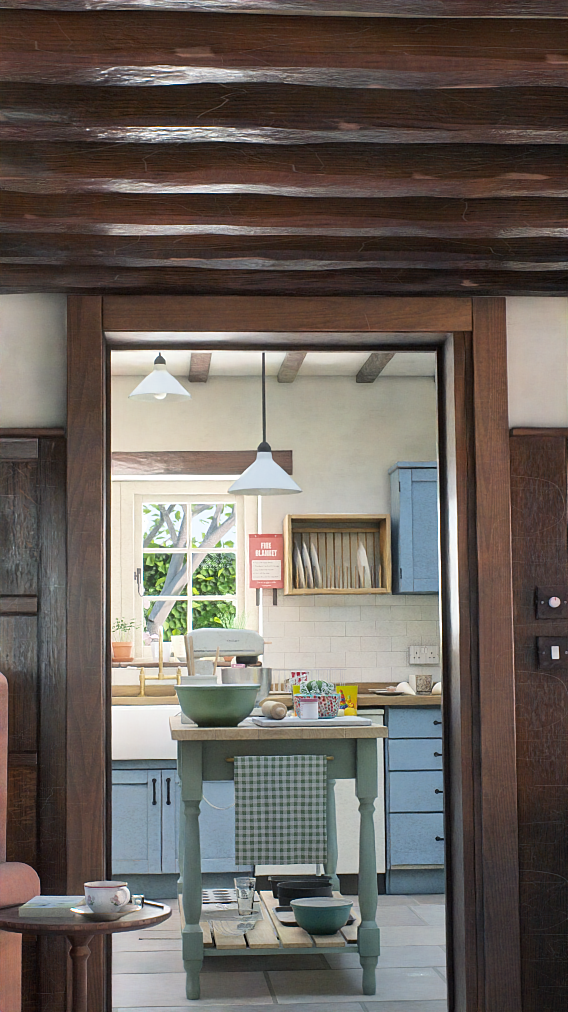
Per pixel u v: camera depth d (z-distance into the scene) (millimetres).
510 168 3561
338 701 5964
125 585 8989
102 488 4559
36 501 4555
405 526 8532
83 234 4191
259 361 8453
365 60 2860
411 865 8141
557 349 4709
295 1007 5528
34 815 4482
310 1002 5606
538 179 3566
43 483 4551
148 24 2834
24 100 3144
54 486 4552
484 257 4266
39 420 4594
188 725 6049
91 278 4524
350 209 3878
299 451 8859
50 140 3240
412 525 8544
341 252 4233
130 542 9011
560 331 4714
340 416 8890
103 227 3883
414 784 8154
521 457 4644
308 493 8843
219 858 8069
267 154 3535
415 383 8933
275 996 5722
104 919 3522
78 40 2823
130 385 8830
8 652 4517
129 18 2833
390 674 8780
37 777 4485
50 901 3678
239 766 5708
